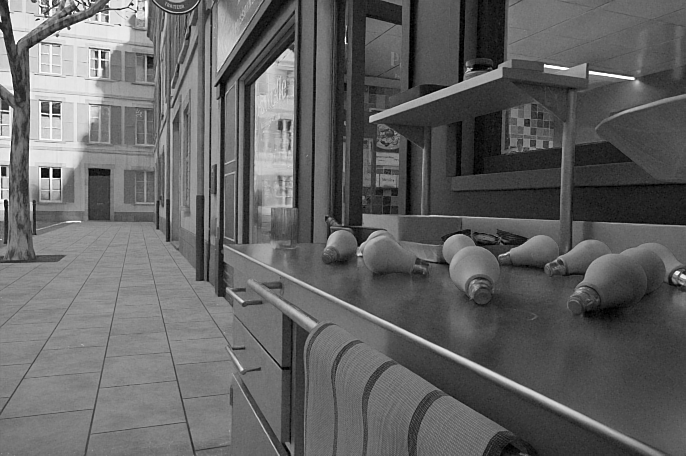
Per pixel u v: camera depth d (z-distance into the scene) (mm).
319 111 2752
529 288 709
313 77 2734
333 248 975
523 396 312
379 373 382
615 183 1009
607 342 424
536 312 543
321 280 749
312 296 698
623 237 979
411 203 1785
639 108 303
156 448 2121
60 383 2860
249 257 1070
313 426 490
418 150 1742
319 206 2774
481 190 1407
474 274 595
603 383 322
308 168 2801
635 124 322
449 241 934
